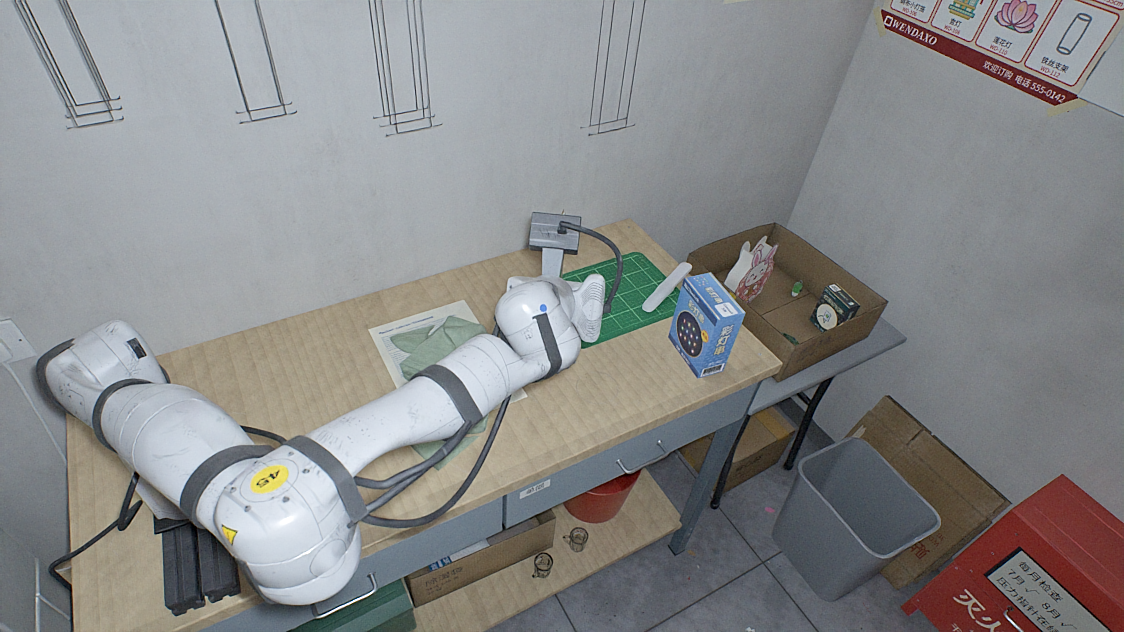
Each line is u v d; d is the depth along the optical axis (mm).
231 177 1053
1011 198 1396
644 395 1192
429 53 1079
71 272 1026
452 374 580
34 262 988
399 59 1061
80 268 1029
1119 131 1190
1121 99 1092
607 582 1813
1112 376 1329
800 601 1803
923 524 1653
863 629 1756
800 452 2169
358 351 1232
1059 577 1348
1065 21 1209
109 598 880
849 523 1890
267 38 859
